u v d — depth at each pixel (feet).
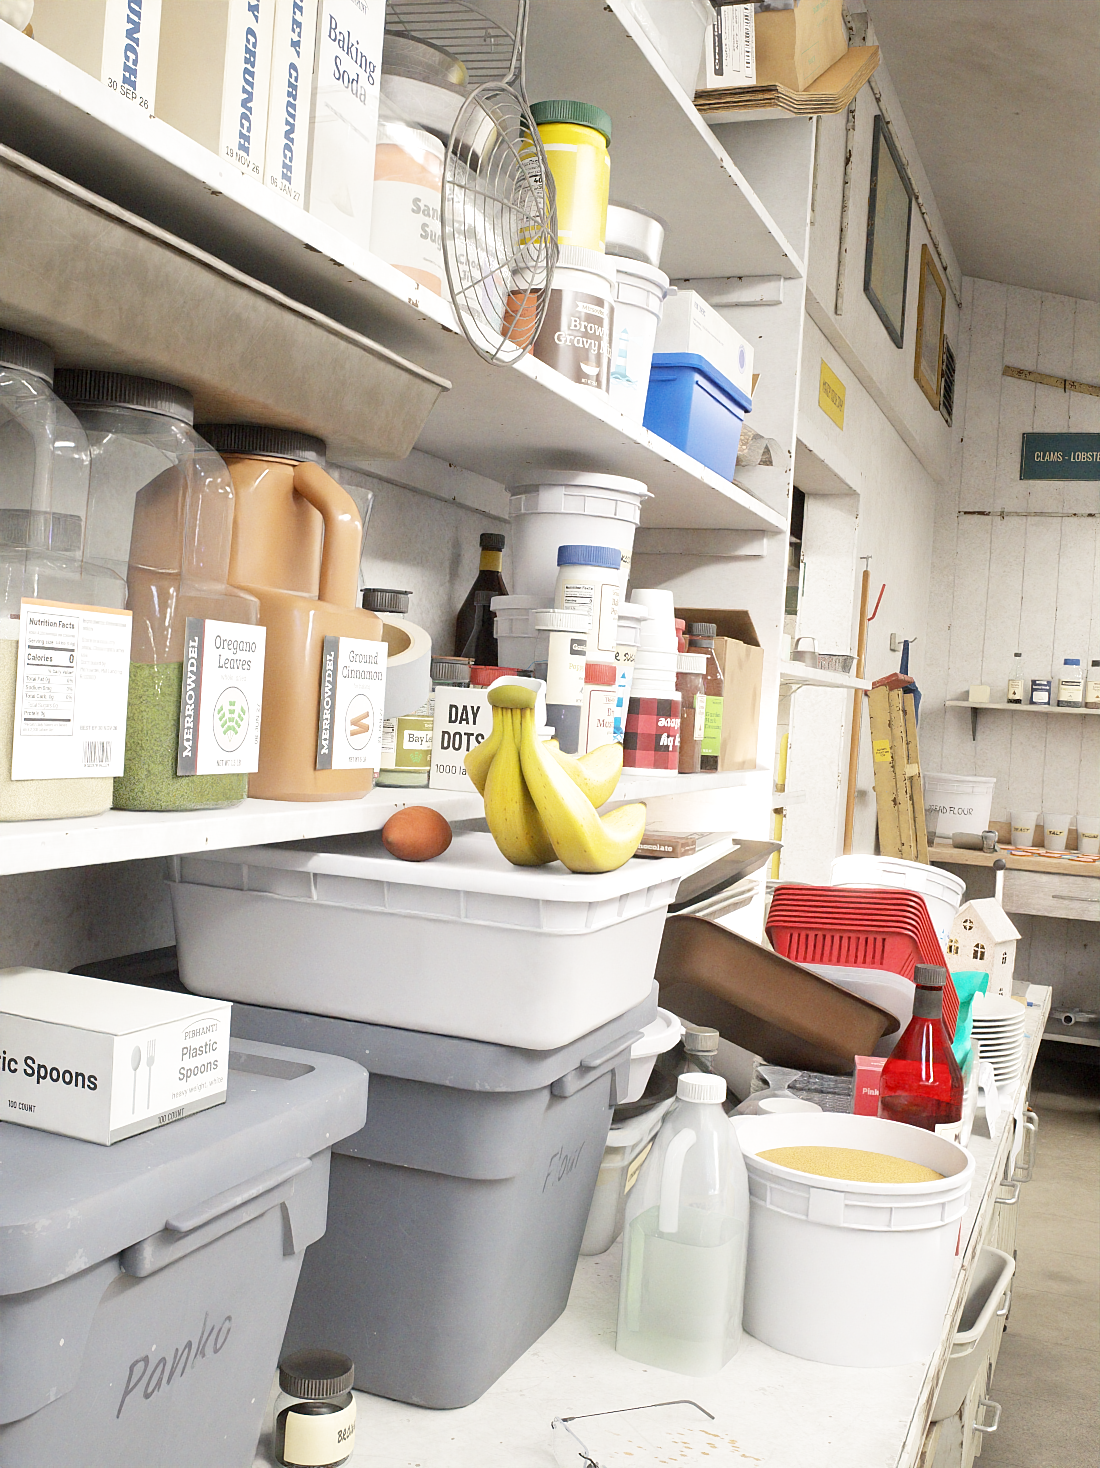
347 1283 3.774
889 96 14.166
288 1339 3.871
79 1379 2.428
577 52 5.049
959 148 15.526
